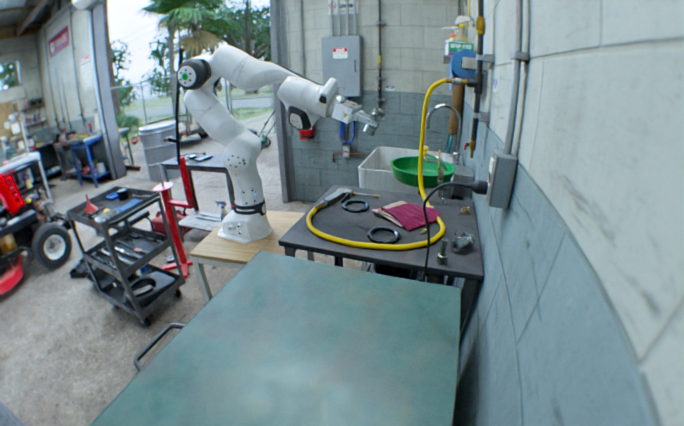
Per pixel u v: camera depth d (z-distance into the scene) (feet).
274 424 1.295
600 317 0.597
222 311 2.046
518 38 1.440
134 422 1.197
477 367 1.872
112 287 6.025
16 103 13.677
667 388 0.274
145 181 14.485
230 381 1.522
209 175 14.621
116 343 5.026
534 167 1.385
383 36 7.749
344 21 7.902
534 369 0.948
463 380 2.200
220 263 3.474
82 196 13.124
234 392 1.457
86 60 12.367
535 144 1.381
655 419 0.271
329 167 10.273
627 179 0.549
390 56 7.957
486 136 3.093
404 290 2.218
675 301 0.322
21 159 10.334
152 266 6.676
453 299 2.088
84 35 11.681
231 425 1.272
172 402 1.354
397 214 3.297
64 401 3.554
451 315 1.944
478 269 2.432
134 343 5.095
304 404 1.406
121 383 4.201
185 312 6.027
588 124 0.777
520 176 1.650
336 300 2.151
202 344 1.759
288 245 2.968
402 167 4.660
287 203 11.118
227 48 2.742
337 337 1.835
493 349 1.607
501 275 1.812
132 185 14.050
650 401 0.306
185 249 8.365
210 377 1.536
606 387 0.473
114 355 4.743
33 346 4.464
